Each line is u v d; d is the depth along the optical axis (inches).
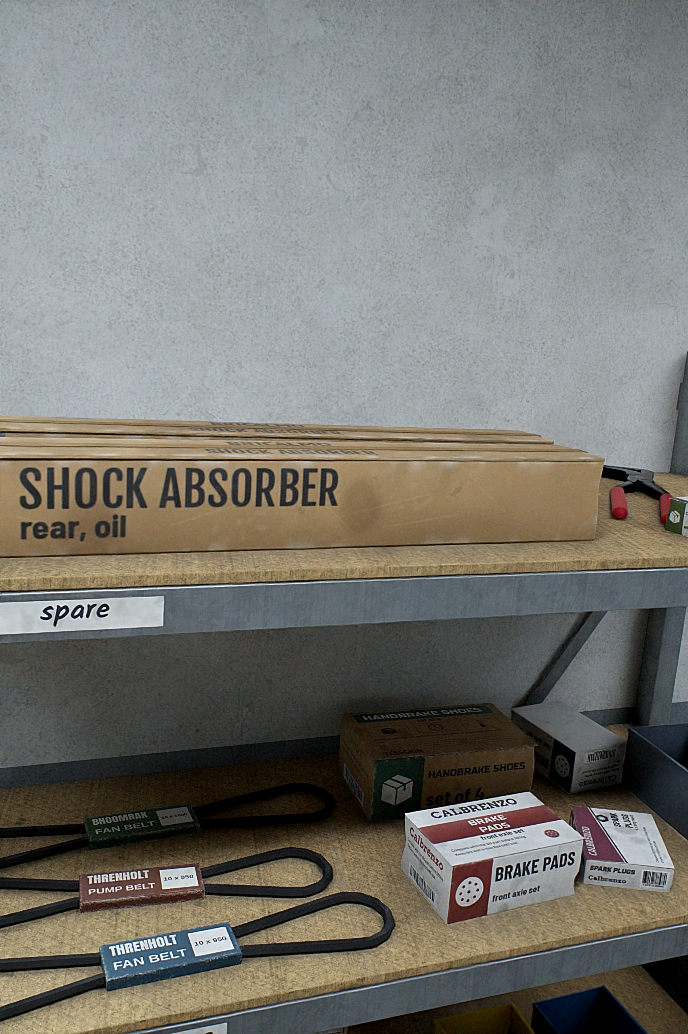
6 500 25.82
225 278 40.03
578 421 47.63
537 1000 51.23
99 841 37.47
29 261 37.29
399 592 28.50
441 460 30.34
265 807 41.50
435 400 44.67
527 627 49.51
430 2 40.26
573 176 44.41
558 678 50.43
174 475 27.31
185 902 34.69
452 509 30.85
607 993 47.93
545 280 45.17
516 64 42.19
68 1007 29.27
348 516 29.56
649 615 51.68
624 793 45.00
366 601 28.19
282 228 40.36
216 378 40.89
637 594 31.60
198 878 35.40
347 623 28.14
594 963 34.93
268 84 38.80
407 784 41.00
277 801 42.07
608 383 47.71
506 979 33.63
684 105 45.53
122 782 42.73
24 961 30.57
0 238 36.75
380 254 42.10
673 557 31.87
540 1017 46.33
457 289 43.74
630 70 44.14
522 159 43.34
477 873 34.50
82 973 30.75
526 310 45.20
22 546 26.27
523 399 46.27
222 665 44.11
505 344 45.24
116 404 39.71
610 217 45.57
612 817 40.58
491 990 33.50
